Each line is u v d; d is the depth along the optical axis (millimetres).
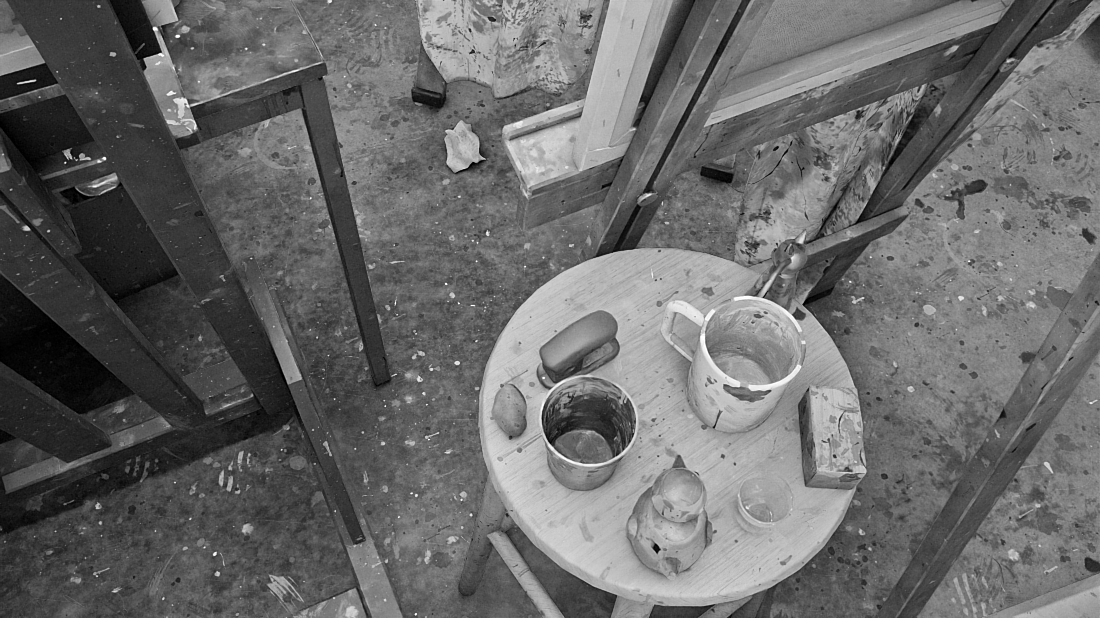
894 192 1354
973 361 1708
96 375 1637
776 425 839
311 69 1008
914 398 1669
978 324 1745
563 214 985
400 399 1635
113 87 611
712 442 830
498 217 1822
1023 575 1526
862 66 976
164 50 774
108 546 1498
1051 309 1766
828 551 1534
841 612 1488
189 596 1466
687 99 819
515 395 826
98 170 751
